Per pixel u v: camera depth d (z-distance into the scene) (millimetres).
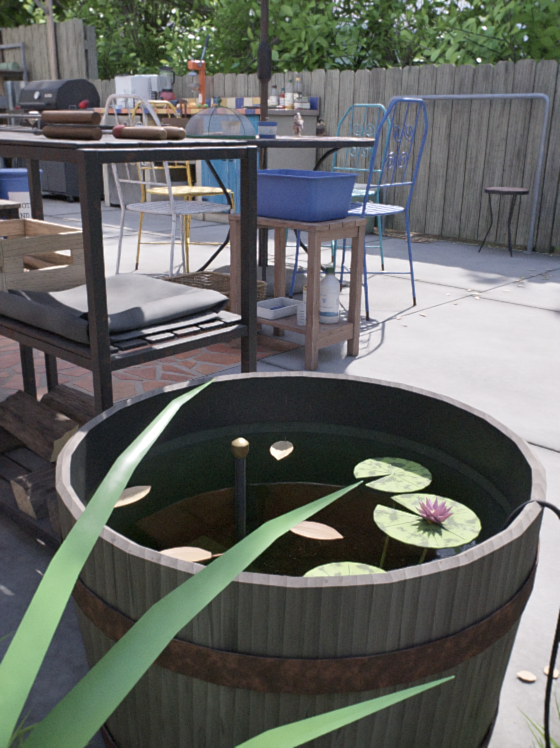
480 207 5284
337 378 1232
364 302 3591
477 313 3412
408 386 1188
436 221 5536
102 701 364
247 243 1308
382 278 4148
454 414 1125
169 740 805
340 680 716
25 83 8271
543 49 7238
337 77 5849
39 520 1437
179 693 764
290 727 258
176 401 699
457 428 1124
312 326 2544
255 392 1241
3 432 1732
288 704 730
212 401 1217
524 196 5037
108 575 768
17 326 1295
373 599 692
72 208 7133
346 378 1230
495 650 817
